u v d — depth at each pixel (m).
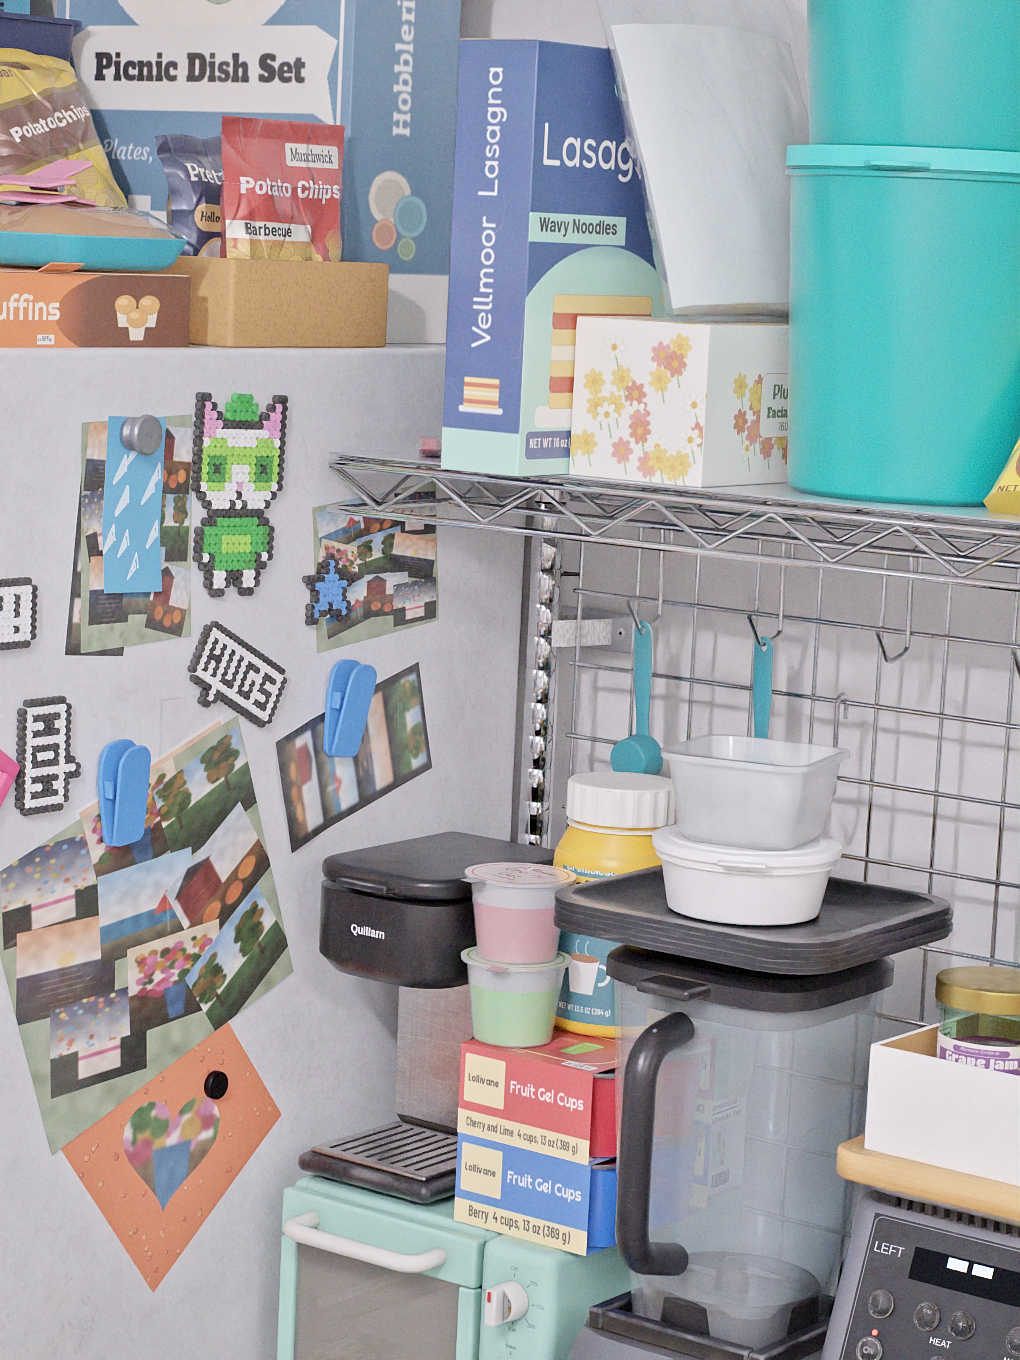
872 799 2.309
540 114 2.072
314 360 2.257
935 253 1.991
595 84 2.114
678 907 2.069
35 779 2.078
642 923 2.013
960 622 2.318
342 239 2.354
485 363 2.108
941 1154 1.950
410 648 2.383
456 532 2.410
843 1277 1.996
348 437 2.296
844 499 2.042
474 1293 2.184
